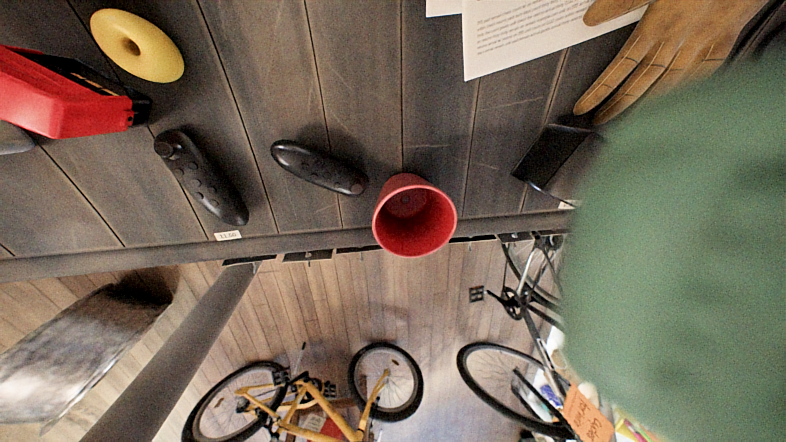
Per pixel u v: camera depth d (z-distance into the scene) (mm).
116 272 1394
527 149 388
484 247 1585
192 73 303
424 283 1680
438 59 319
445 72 326
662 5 307
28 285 1380
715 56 330
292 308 1657
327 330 1793
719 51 329
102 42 257
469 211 430
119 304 1266
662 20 311
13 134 307
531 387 1532
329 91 322
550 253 1663
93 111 256
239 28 289
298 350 1855
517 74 338
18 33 285
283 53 301
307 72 311
